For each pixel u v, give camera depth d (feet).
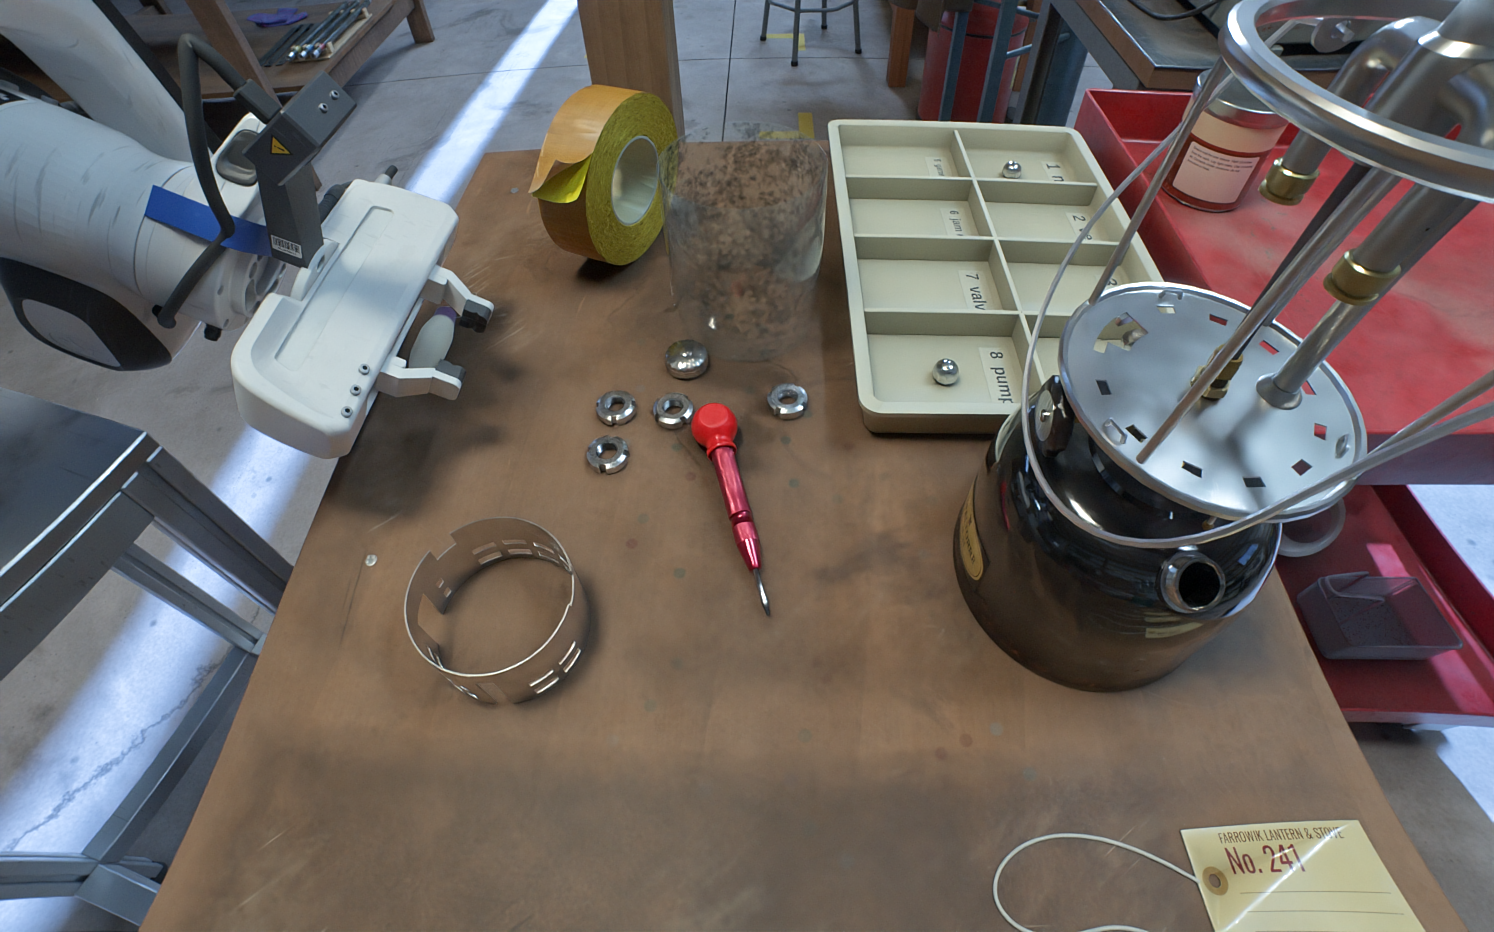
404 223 1.449
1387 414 1.494
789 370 1.629
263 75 6.207
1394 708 2.952
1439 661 3.073
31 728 3.731
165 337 1.384
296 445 1.217
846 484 1.434
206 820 1.065
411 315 1.462
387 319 1.320
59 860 2.752
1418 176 0.469
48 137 1.072
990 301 1.728
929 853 1.009
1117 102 2.161
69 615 4.170
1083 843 0.999
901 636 1.232
